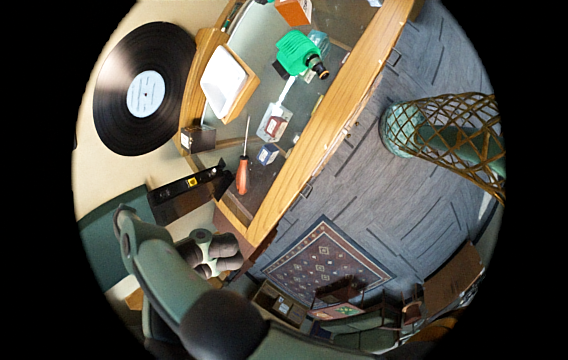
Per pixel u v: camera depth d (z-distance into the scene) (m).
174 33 0.104
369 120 0.880
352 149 1.002
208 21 0.178
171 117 0.235
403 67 0.605
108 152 0.109
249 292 2.084
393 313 0.843
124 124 0.113
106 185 0.116
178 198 0.171
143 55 0.076
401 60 0.590
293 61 0.132
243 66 0.159
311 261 1.512
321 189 1.212
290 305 1.883
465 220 0.459
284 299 1.945
